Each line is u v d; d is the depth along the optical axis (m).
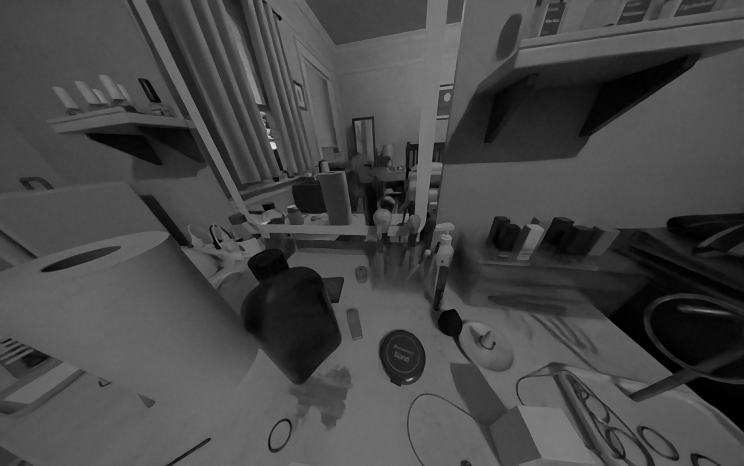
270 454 0.174
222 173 0.394
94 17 0.327
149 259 0.148
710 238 0.202
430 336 0.278
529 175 0.352
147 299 0.146
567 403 0.196
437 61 0.241
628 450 0.158
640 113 0.279
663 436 0.163
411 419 0.193
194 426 0.195
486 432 0.180
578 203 0.365
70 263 0.143
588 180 0.341
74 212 0.390
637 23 0.165
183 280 0.174
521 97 0.233
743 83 0.245
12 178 0.502
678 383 0.158
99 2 0.313
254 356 0.260
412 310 0.326
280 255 0.160
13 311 0.101
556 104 0.290
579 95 0.280
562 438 0.122
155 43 0.282
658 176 0.319
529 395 0.205
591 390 0.200
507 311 0.310
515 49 0.265
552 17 0.203
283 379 0.235
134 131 0.384
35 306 0.105
